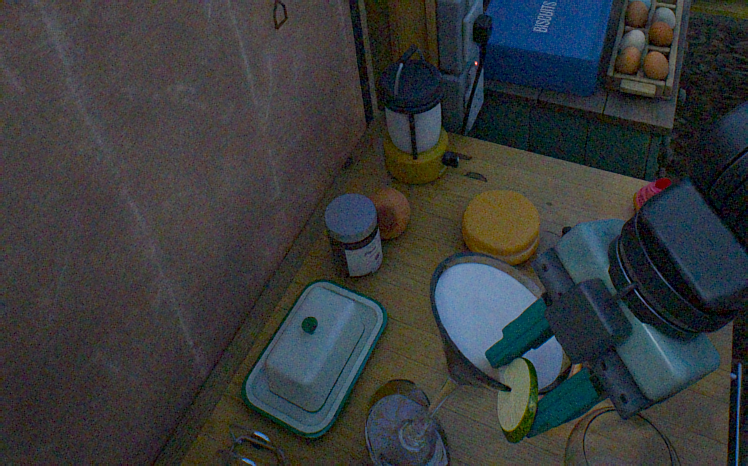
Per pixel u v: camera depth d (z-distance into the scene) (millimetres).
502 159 1131
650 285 357
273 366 817
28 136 590
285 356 824
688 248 353
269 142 970
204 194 845
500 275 546
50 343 654
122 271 731
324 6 1055
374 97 2637
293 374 806
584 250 399
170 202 786
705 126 2349
